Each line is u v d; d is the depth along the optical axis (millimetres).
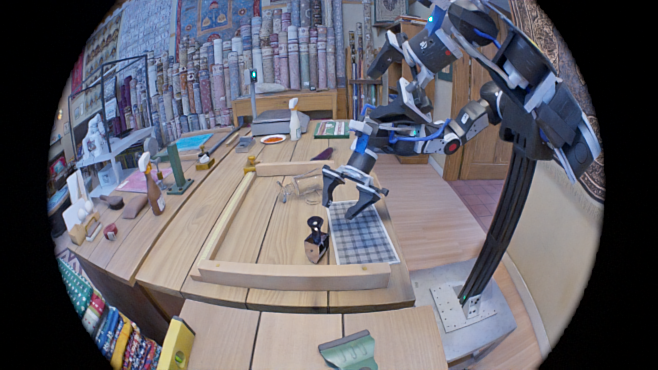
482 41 199
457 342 581
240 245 590
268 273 446
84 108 3494
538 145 356
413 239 1776
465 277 837
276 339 326
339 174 554
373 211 701
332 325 352
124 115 3170
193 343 293
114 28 2547
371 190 486
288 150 1185
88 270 536
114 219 700
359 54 3341
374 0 2915
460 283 805
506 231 525
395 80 3168
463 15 176
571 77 495
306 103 2646
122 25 2612
